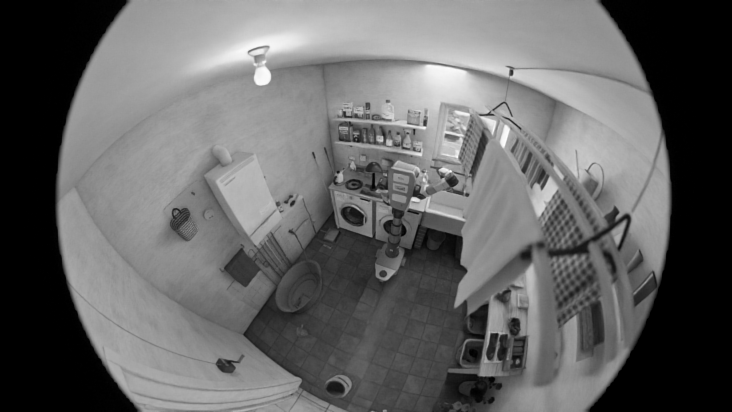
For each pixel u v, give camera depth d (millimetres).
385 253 2368
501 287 282
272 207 1536
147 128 478
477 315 1690
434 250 2608
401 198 1673
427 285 2175
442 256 2508
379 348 1582
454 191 2308
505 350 776
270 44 408
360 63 1770
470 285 373
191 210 977
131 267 409
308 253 2649
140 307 281
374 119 2028
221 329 1169
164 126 606
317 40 509
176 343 370
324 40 528
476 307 360
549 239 396
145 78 111
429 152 2176
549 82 431
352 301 2067
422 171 2214
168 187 752
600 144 422
